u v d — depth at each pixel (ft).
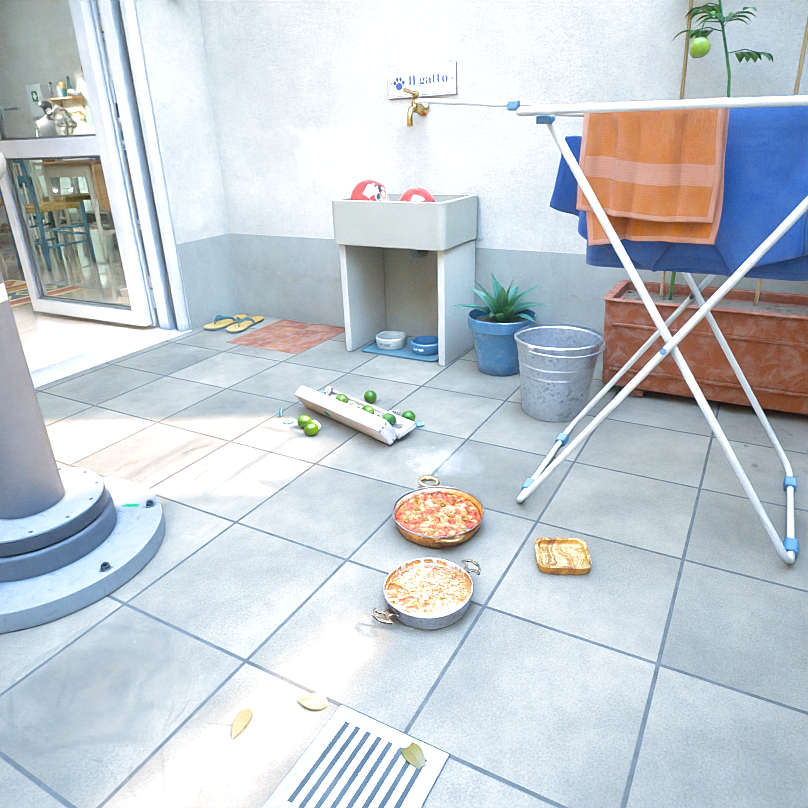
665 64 6.658
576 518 4.976
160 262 9.787
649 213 4.142
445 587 4.126
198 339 9.702
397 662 3.682
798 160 3.867
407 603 3.989
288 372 8.230
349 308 8.665
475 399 7.221
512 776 3.005
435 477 5.298
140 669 3.686
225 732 3.277
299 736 3.244
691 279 5.271
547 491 5.358
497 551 4.621
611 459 5.832
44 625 4.043
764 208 4.045
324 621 4.012
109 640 3.908
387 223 7.765
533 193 7.845
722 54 6.384
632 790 2.918
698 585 4.207
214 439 6.476
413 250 8.511
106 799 2.952
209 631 3.958
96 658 3.773
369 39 8.120
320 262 9.829
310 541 4.806
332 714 3.363
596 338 6.645
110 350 9.285
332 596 4.227
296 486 5.563
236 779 3.032
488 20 7.343
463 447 6.145
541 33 7.124
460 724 3.282
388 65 8.128
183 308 9.972
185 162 9.471
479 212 8.278
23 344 9.770
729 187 4.091
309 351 8.995
